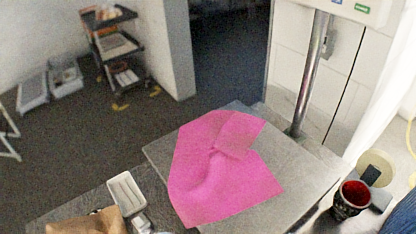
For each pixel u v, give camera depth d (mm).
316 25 449
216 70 2797
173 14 1774
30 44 2776
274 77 1100
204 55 3115
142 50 2219
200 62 2967
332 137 953
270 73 1111
